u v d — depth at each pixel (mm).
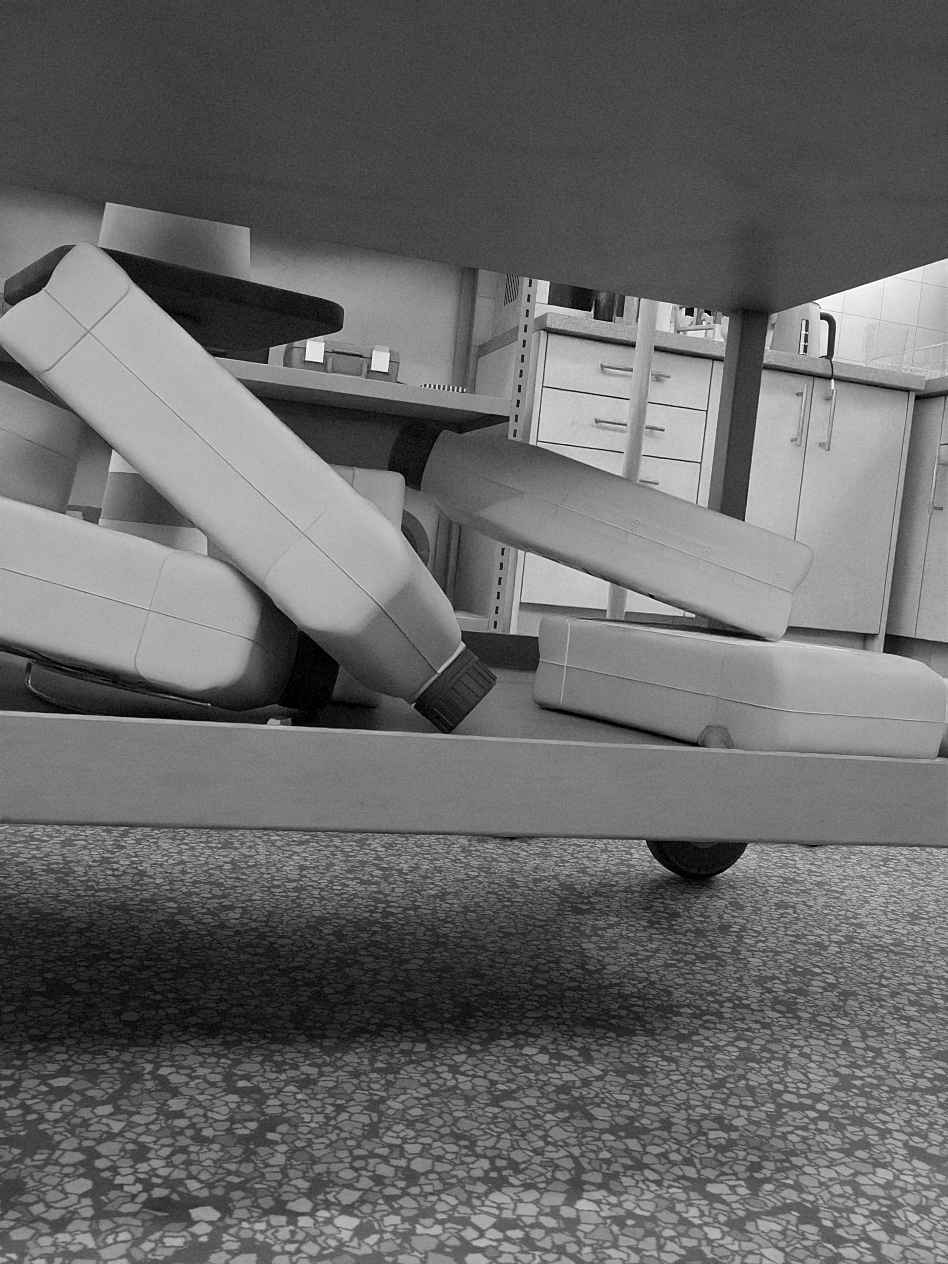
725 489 1009
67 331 489
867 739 603
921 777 460
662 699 656
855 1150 540
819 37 497
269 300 1041
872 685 602
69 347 488
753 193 703
